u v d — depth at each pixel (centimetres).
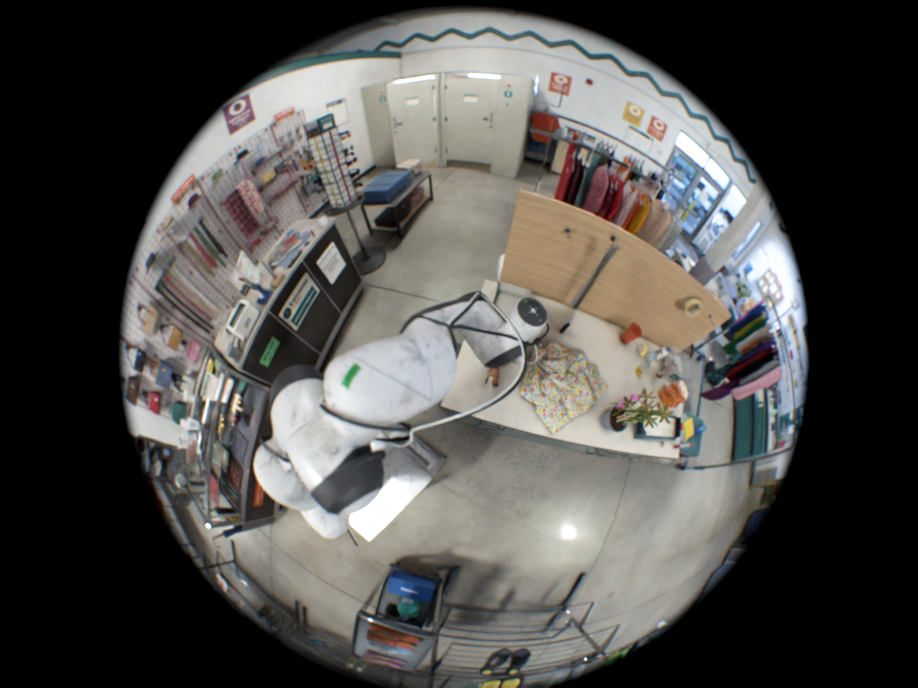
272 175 135.3
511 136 233.7
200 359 129.1
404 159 269.9
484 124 223.2
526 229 71.4
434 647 36.8
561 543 120.8
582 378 82.5
